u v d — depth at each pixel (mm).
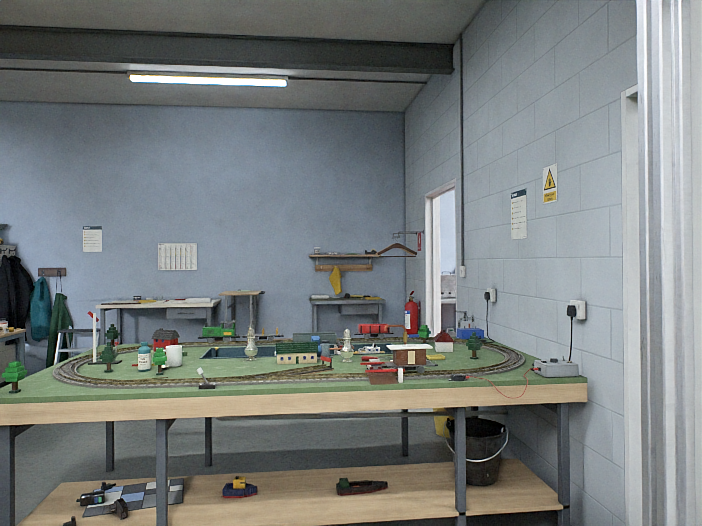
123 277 5832
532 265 2906
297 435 3844
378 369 2412
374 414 3163
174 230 5900
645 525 452
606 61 2208
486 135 3585
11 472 2065
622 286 2110
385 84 5249
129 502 2365
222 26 3932
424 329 3184
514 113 3130
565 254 2552
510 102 3186
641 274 455
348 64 4176
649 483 447
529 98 2930
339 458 3390
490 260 3527
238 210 5984
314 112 6093
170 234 5894
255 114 6014
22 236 5712
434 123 4904
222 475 2665
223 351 3116
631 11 2043
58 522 2193
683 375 432
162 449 2120
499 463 2574
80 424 4142
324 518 2212
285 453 3485
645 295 450
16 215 5707
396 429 3965
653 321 448
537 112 2835
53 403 2026
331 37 4139
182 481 2588
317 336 3155
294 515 2240
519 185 3067
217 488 2512
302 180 6071
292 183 6057
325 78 5065
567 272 2534
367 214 6157
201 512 2272
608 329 2206
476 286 3801
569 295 2517
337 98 5689
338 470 2718
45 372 2470
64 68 4758
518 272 3088
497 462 2541
